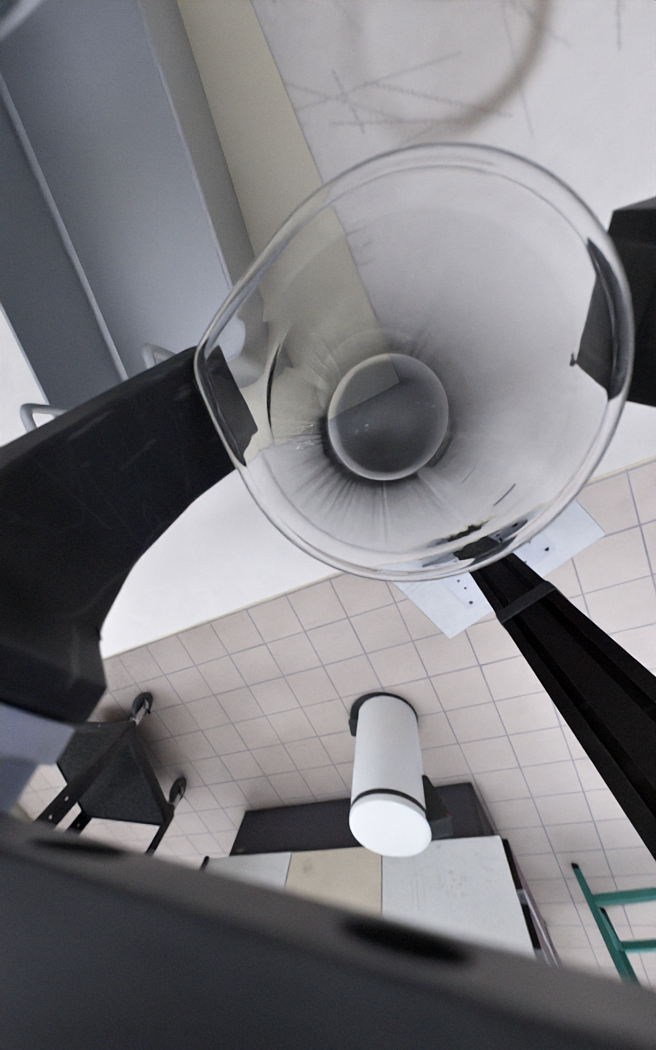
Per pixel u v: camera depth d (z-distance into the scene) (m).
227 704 1.529
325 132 0.148
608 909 1.467
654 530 0.959
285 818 1.612
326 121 0.146
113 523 0.057
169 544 0.234
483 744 1.317
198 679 1.516
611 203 0.136
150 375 0.063
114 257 0.178
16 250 0.152
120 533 0.058
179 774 1.768
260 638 1.370
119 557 0.058
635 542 0.979
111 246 0.177
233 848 1.587
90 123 0.161
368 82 0.140
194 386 0.066
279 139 0.150
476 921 0.971
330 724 1.443
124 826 2.045
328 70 0.141
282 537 0.215
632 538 0.978
